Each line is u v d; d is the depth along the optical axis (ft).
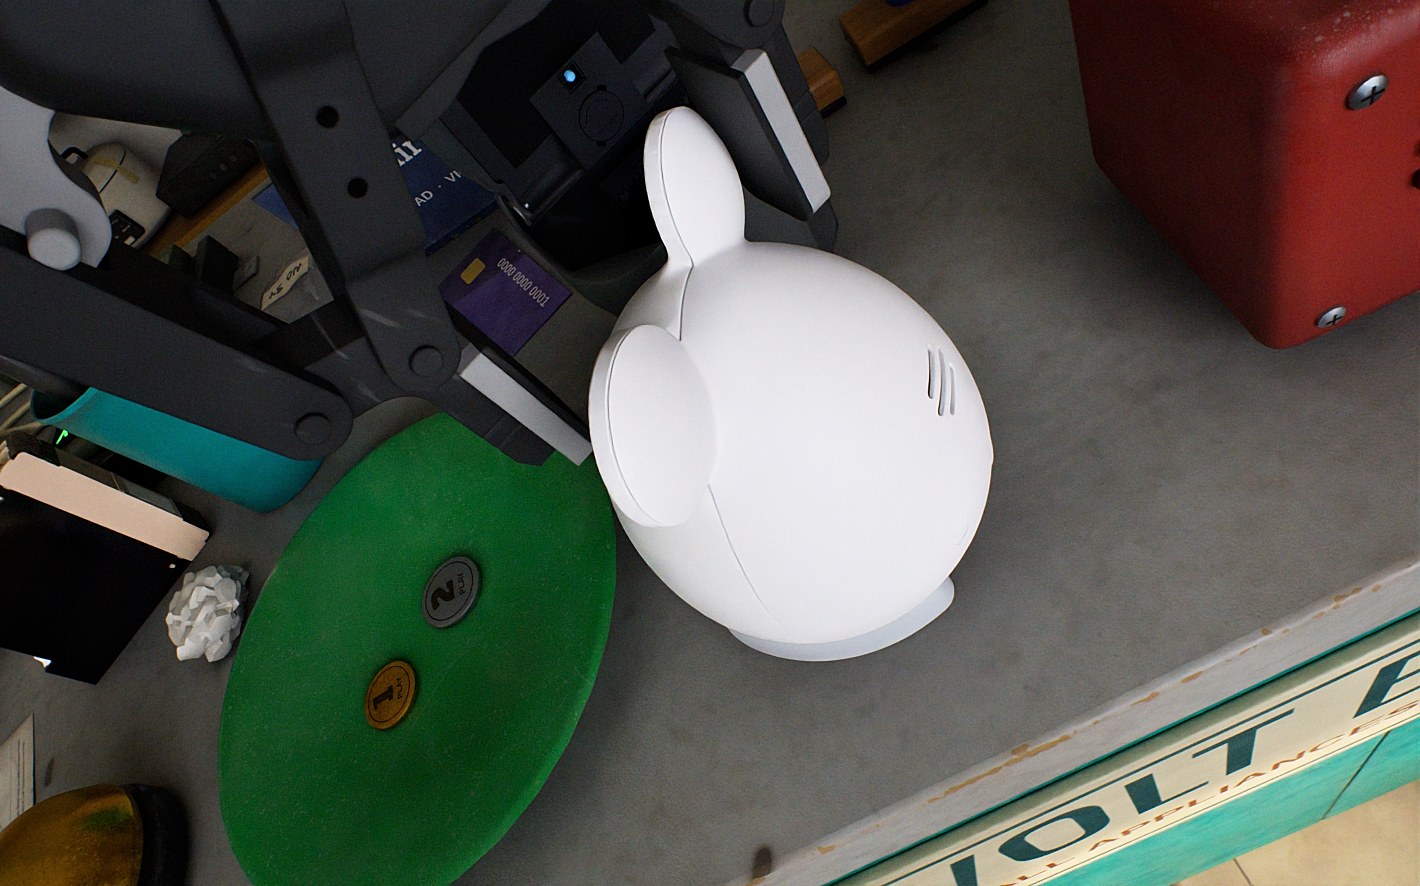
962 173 0.882
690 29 0.443
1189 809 1.344
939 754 0.621
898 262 0.867
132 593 1.242
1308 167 0.462
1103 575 0.623
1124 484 0.647
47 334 0.309
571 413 0.522
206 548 1.283
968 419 0.536
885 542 0.507
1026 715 0.604
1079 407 0.695
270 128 0.314
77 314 0.311
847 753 0.654
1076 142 0.827
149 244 6.724
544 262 1.192
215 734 1.055
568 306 1.113
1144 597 0.602
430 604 0.940
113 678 1.240
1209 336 0.669
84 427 1.021
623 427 0.397
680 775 0.715
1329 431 0.593
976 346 0.772
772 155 0.487
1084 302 0.739
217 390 0.359
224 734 0.958
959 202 0.865
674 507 0.429
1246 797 1.588
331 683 0.971
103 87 0.283
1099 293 0.736
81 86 0.279
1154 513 0.626
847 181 0.963
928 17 0.985
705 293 0.477
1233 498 0.604
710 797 0.692
